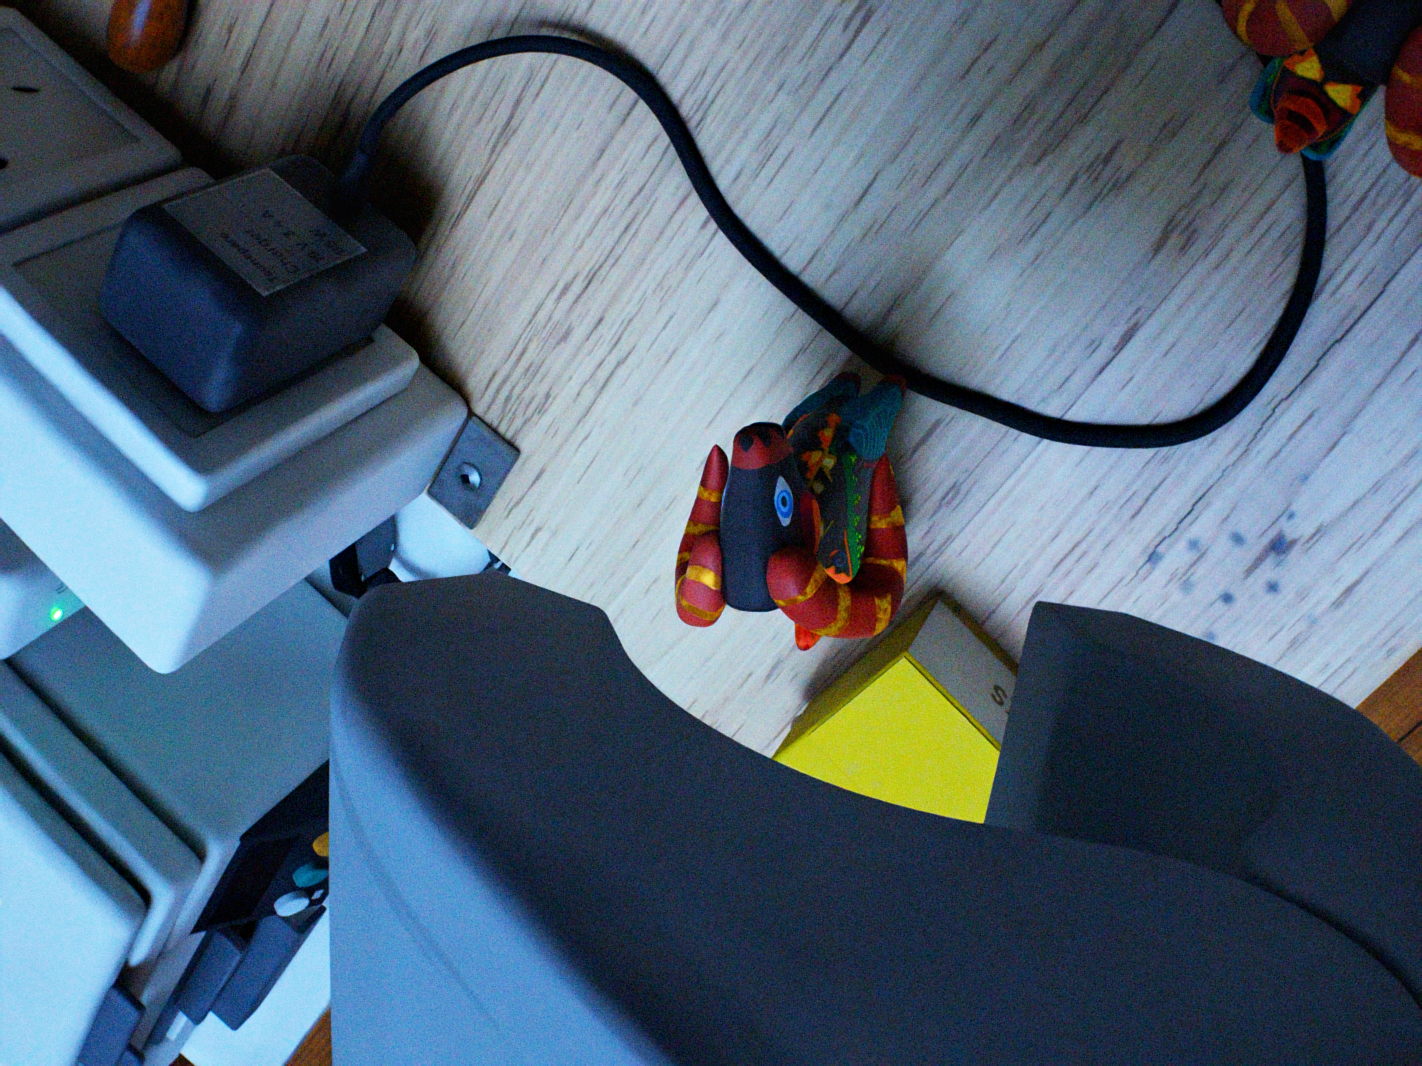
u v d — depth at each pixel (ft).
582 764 0.330
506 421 1.197
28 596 1.402
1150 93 0.887
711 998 0.253
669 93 1.022
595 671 0.389
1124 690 0.465
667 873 0.291
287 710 1.853
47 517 0.958
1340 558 0.957
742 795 0.325
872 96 0.964
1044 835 0.322
